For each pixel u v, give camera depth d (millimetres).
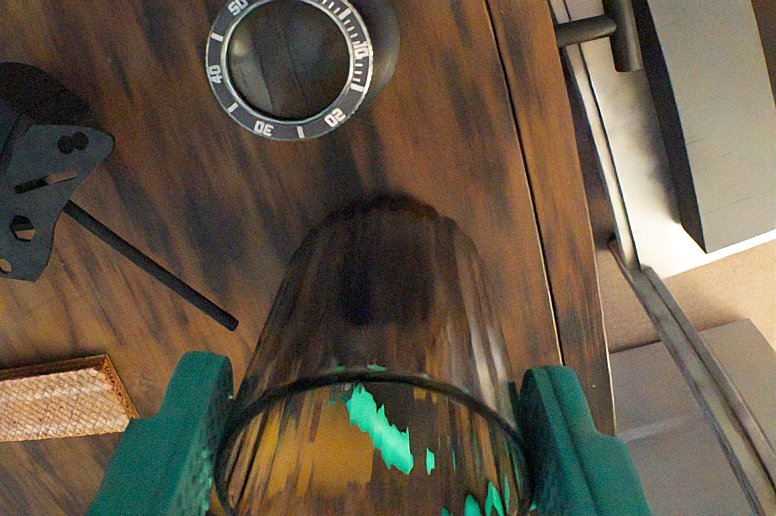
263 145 196
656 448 970
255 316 225
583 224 202
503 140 191
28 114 163
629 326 1207
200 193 204
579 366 228
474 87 185
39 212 161
